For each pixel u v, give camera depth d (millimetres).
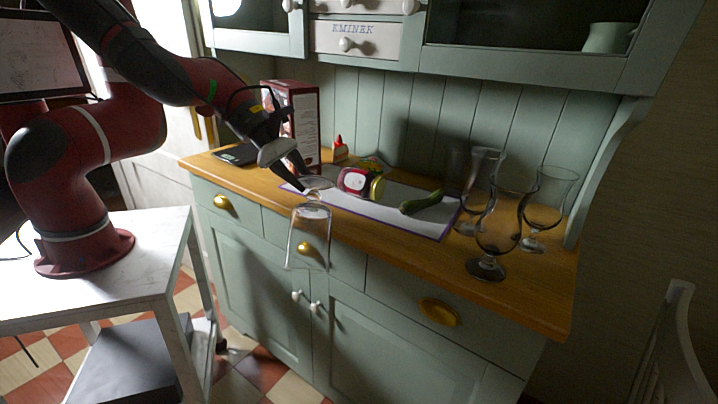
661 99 728
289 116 895
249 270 1178
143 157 1646
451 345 730
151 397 980
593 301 975
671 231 807
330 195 930
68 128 645
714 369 870
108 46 490
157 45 508
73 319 705
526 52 571
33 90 663
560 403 1179
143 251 867
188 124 1296
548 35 776
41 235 756
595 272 941
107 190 2706
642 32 483
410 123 1061
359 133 1196
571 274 672
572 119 806
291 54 877
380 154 1177
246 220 1050
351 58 797
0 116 641
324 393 1201
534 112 846
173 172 1530
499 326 635
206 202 1167
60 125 639
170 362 1044
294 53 870
